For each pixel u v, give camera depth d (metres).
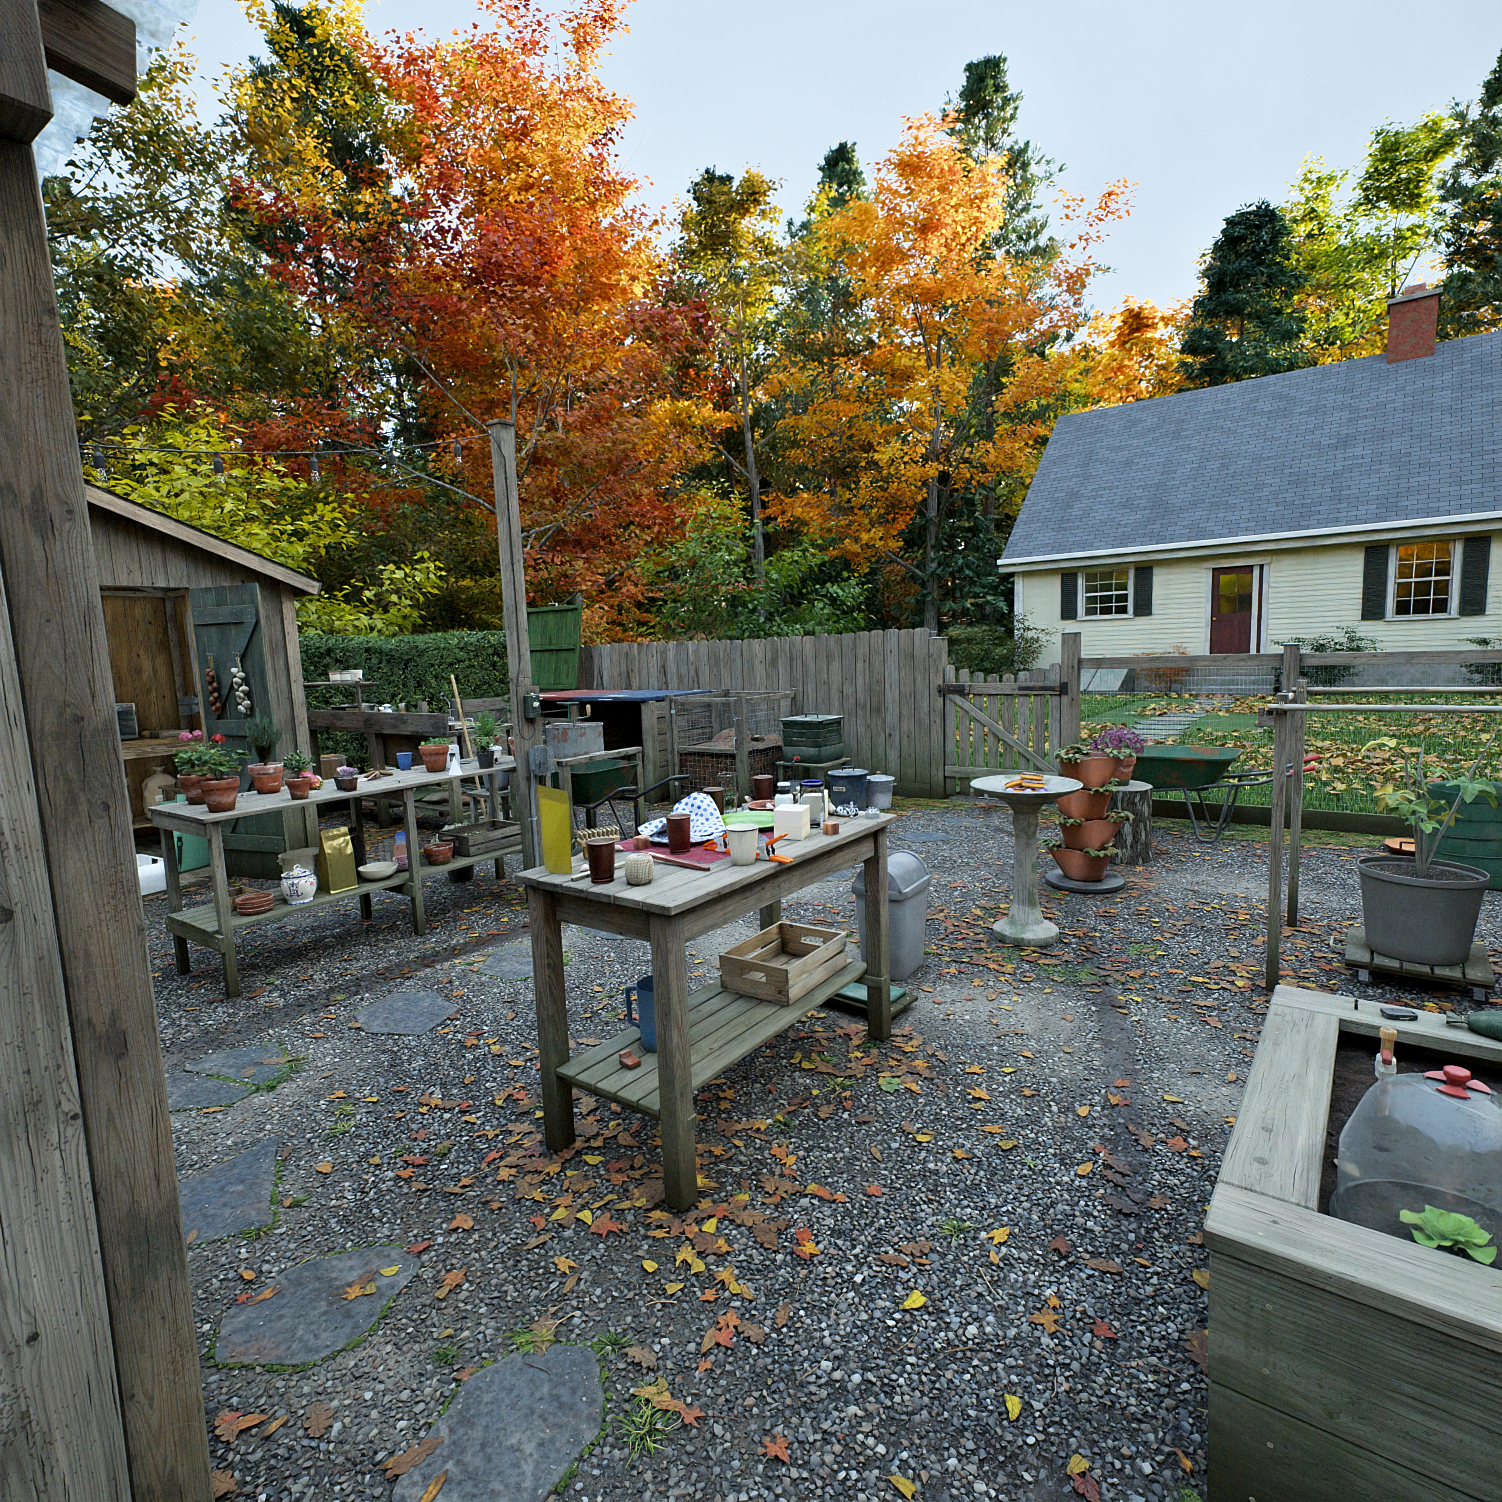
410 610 11.939
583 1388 1.683
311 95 28.232
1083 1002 3.323
